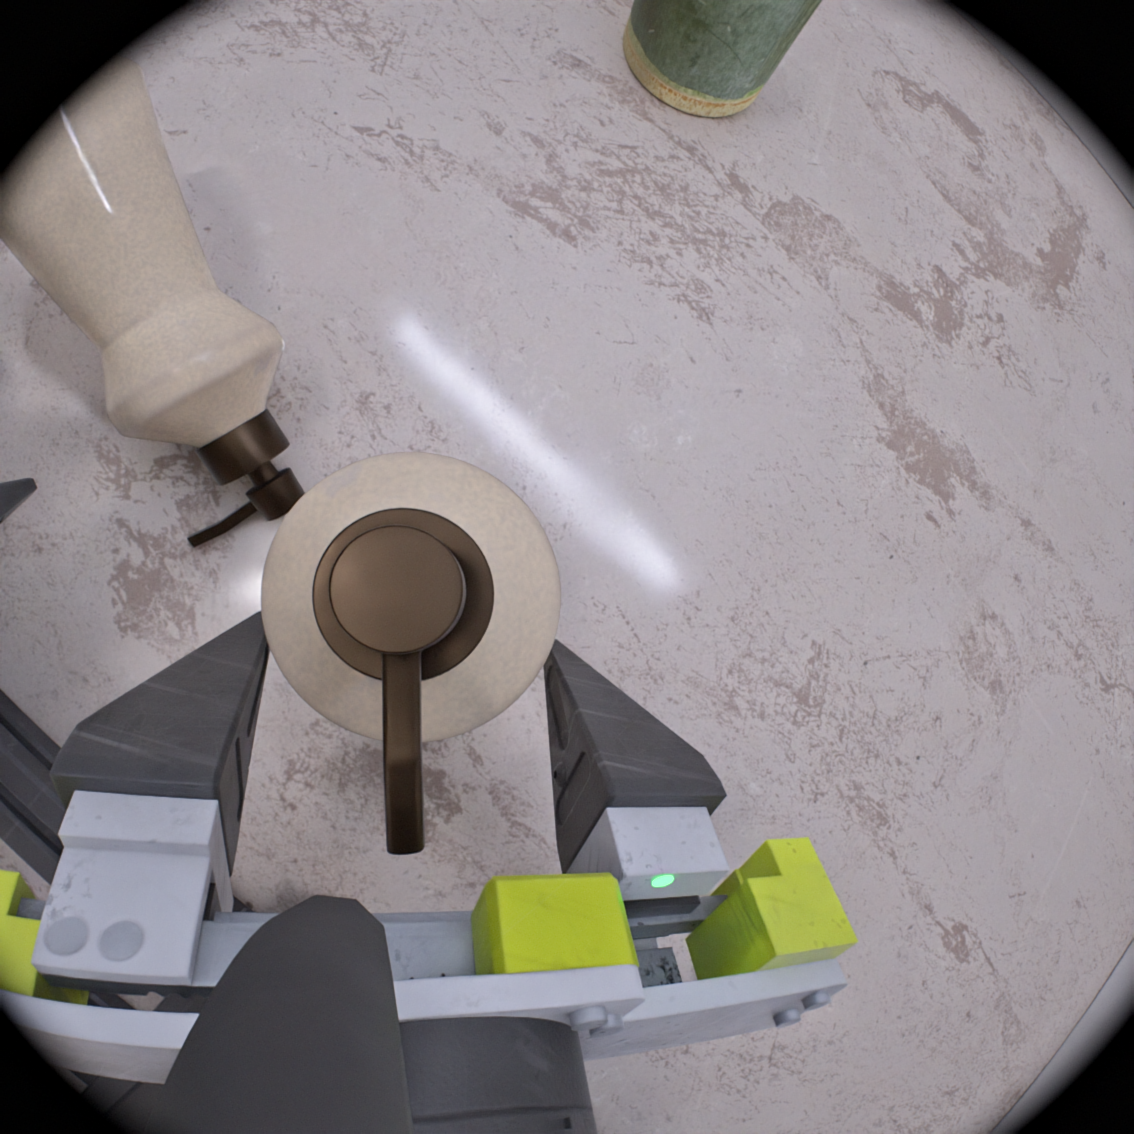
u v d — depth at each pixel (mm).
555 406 270
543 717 265
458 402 261
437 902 254
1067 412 331
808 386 295
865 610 298
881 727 298
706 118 289
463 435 261
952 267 317
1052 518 326
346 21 254
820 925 110
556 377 270
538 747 264
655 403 279
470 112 265
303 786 244
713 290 286
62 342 229
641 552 276
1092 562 332
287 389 247
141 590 234
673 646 278
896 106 315
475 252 264
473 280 264
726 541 284
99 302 172
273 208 247
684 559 280
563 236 272
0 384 223
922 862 302
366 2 256
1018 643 318
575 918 93
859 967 294
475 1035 76
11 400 224
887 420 304
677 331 282
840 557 296
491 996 80
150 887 85
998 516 317
